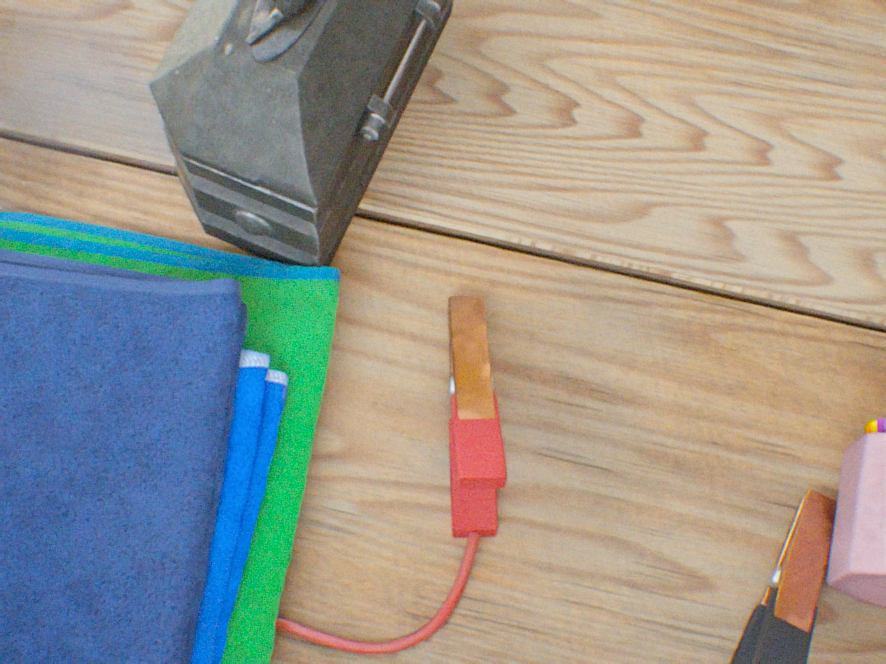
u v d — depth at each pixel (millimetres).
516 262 472
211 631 403
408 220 478
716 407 459
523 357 461
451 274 469
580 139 488
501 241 478
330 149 408
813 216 483
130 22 494
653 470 451
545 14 504
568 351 463
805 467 454
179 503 408
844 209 485
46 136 479
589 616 435
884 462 413
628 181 484
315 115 403
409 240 473
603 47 501
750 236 479
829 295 474
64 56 489
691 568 441
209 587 406
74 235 458
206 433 415
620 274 482
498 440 416
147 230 469
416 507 443
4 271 431
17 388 416
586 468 450
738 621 437
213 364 422
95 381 419
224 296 430
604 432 454
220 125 403
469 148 485
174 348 424
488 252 473
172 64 411
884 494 409
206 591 406
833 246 480
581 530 443
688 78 498
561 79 496
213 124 404
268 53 398
